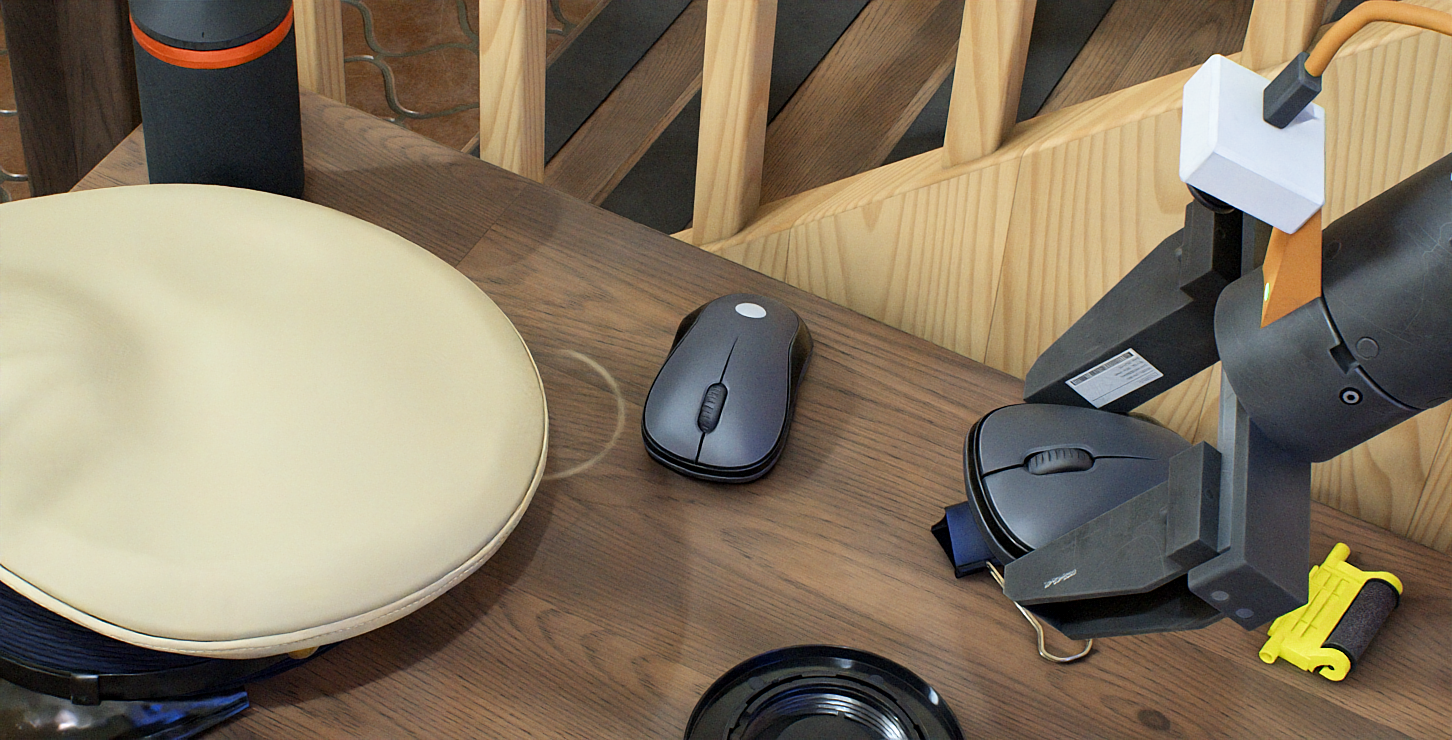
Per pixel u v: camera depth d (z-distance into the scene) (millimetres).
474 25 2292
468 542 963
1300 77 676
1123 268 1131
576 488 1097
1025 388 839
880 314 1221
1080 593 758
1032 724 1025
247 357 984
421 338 1028
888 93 1682
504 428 1008
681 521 1087
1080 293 1152
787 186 1617
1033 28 1435
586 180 1887
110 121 1378
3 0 1358
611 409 1128
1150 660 1049
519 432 1012
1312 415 729
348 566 924
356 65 2248
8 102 2197
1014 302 1175
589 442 1115
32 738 978
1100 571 756
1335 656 1036
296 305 1019
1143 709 1032
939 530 1090
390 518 945
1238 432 737
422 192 1215
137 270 1020
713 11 1159
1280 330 726
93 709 978
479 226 1201
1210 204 703
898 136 1372
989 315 1187
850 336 1165
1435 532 1137
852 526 1090
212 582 903
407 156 1232
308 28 1296
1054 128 1115
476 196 1215
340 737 1006
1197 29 1445
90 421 932
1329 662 1038
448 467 978
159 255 1033
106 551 896
